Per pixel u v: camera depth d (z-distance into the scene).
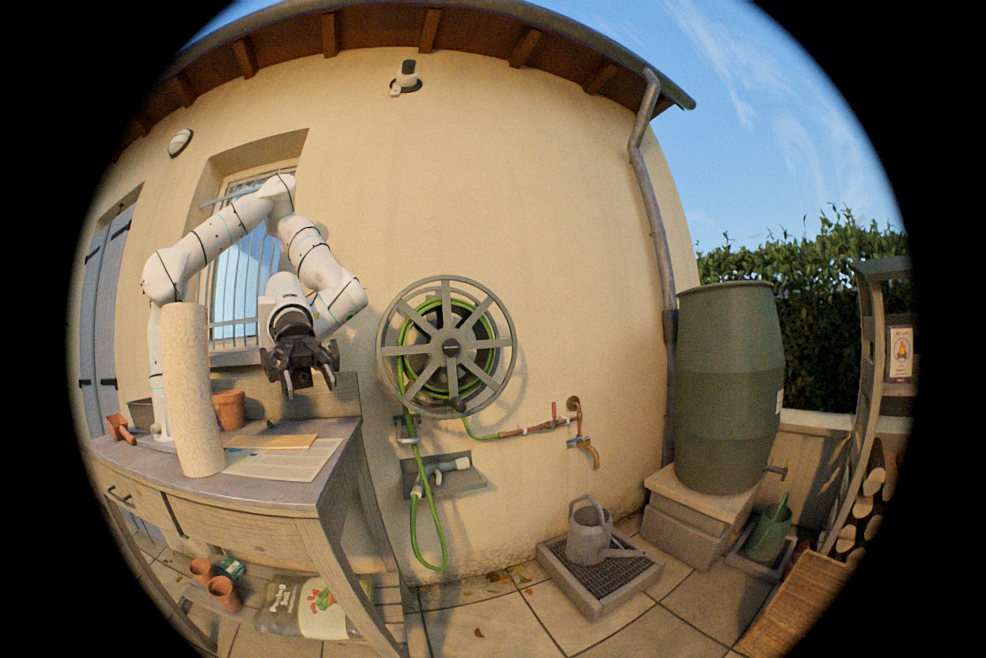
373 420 0.780
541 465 0.972
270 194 0.437
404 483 0.731
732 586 0.393
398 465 0.799
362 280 0.777
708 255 1.464
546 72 1.074
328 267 0.525
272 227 0.530
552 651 0.425
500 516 0.912
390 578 0.618
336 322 0.534
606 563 0.749
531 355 0.963
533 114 1.013
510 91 0.977
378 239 0.793
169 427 0.243
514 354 0.718
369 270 0.784
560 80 1.106
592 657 0.362
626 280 1.140
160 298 0.222
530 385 0.960
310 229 0.537
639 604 0.541
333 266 0.536
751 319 0.600
